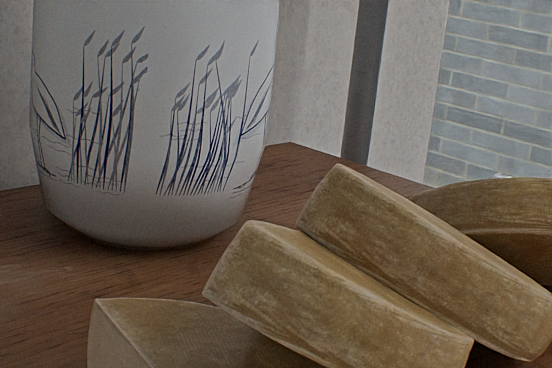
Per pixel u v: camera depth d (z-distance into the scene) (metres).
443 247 0.343
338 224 0.349
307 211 0.356
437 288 0.344
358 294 0.304
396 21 0.808
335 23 0.753
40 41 0.470
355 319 0.304
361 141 0.720
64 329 0.403
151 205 0.469
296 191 0.613
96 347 0.360
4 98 0.563
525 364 0.416
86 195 0.472
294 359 0.336
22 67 0.566
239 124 0.475
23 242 0.488
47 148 0.477
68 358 0.380
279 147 0.709
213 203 0.483
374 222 0.345
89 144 0.460
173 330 0.345
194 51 0.449
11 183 0.581
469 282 0.345
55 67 0.462
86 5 0.446
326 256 0.326
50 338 0.395
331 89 0.770
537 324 0.366
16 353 0.380
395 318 0.309
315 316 0.301
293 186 0.623
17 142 0.576
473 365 0.410
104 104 0.453
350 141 0.721
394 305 0.310
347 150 0.723
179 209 0.474
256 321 0.303
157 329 0.344
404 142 0.860
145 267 0.474
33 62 0.482
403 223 0.344
